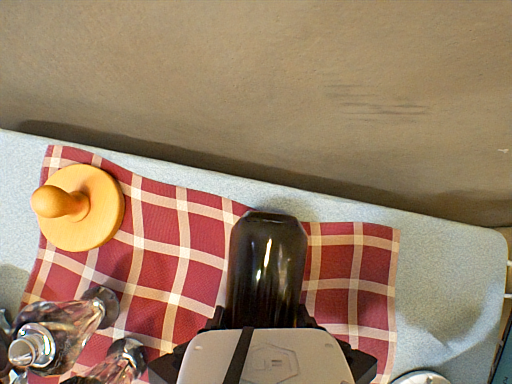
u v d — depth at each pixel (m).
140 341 0.271
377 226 0.320
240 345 0.162
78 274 0.273
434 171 0.309
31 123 0.431
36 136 0.293
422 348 0.306
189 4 0.134
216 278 0.291
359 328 0.301
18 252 0.270
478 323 0.319
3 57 0.210
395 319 0.306
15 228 0.273
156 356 0.271
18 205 0.277
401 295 0.313
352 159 0.326
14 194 0.278
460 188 0.351
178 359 0.187
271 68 0.179
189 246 0.293
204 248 0.294
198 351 0.162
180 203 0.297
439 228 0.330
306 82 0.187
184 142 0.388
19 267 0.268
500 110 0.165
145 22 0.153
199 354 0.159
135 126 0.355
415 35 0.126
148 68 0.205
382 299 0.308
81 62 0.209
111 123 0.359
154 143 0.423
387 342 0.302
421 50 0.134
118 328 0.271
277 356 0.156
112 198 0.273
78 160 0.291
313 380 0.134
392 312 0.307
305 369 0.143
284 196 0.313
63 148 0.290
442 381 0.291
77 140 0.500
